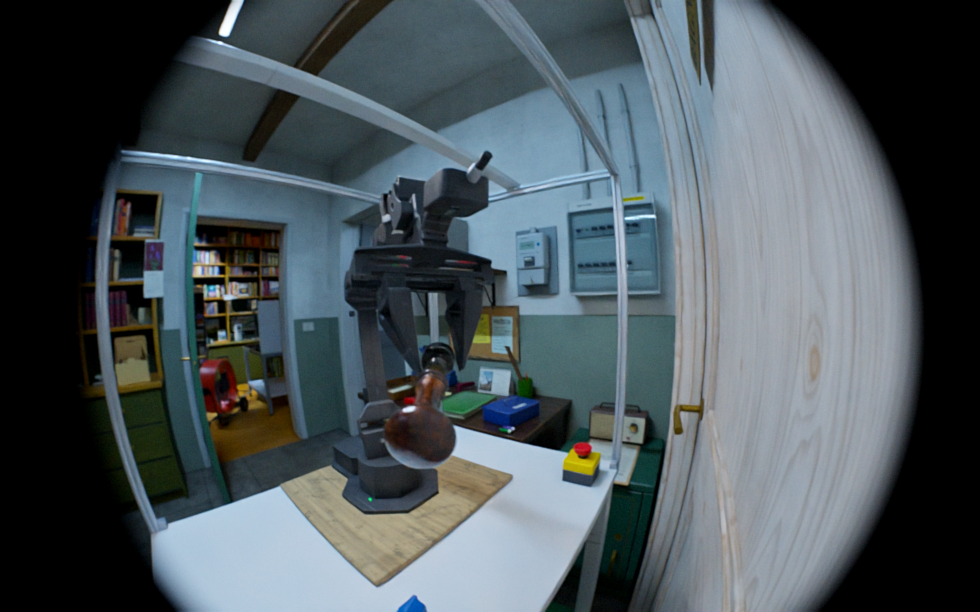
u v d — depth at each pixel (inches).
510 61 57.46
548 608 29.95
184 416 63.03
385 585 12.89
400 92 67.42
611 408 50.82
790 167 4.61
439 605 11.89
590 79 48.31
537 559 15.38
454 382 70.15
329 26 36.67
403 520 18.46
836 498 2.63
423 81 64.01
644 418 45.68
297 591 11.07
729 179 11.41
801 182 4.23
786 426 5.43
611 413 48.80
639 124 44.96
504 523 19.06
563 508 20.42
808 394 4.45
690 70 14.24
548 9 41.00
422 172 75.38
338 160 101.61
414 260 11.37
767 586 3.85
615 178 24.02
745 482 8.01
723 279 16.31
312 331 104.58
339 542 15.36
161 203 49.33
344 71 54.40
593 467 22.86
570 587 41.07
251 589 10.10
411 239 11.63
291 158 89.89
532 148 57.34
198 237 142.92
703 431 19.19
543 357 60.35
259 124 61.51
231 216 74.47
